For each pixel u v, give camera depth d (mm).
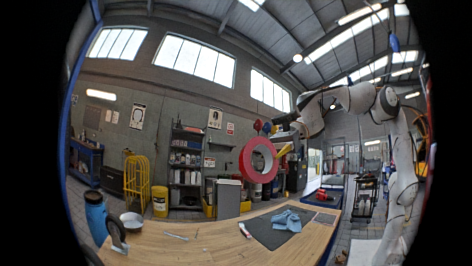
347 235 988
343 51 3712
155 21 2229
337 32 2719
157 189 1687
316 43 3731
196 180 2456
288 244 407
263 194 3618
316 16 2656
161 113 2459
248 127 4041
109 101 1420
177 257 241
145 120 2172
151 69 2292
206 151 3100
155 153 2268
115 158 1492
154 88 2358
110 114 1453
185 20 2944
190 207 2219
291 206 889
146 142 2145
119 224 133
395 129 144
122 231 132
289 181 4707
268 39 4271
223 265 285
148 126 2215
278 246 402
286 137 399
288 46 4467
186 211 2181
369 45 2439
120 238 114
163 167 2349
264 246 415
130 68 1849
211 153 3176
